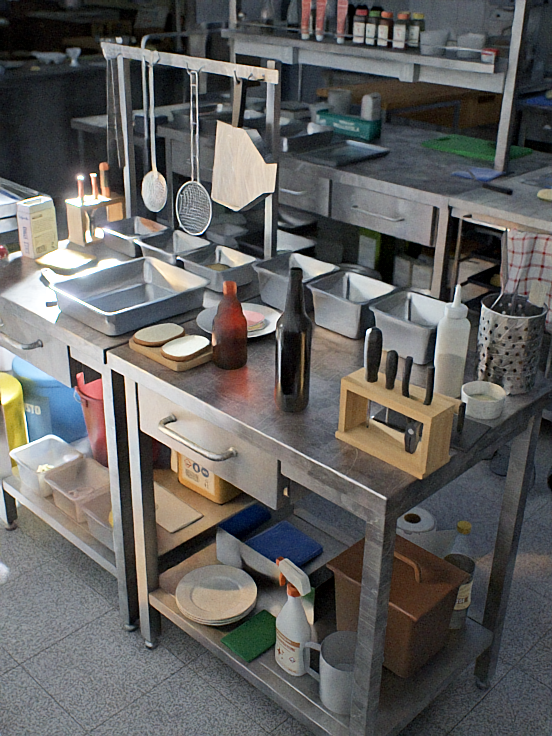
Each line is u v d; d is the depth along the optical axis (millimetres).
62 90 5455
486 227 3163
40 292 2210
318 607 2104
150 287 2256
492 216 2907
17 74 5260
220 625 2101
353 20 3623
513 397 1764
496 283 3172
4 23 9592
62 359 2135
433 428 1457
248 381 1799
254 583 2188
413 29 3437
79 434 3027
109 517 2410
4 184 3126
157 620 2261
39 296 2186
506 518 1966
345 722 1851
